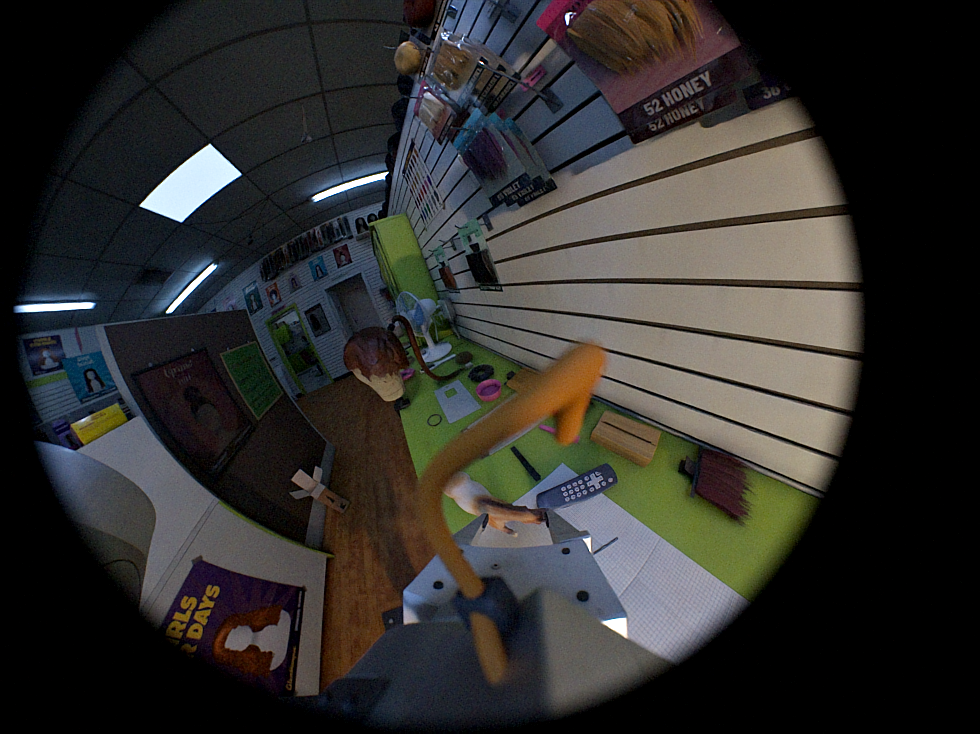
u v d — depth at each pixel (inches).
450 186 19.43
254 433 22.76
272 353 113.78
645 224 4.19
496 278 16.30
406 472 40.92
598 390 11.32
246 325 36.82
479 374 24.76
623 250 6.28
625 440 5.71
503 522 4.20
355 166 71.55
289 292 116.03
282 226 84.96
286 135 26.14
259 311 105.41
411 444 16.43
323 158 51.68
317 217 104.75
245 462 14.86
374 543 16.69
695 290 2.55
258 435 23.70
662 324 5.11
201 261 41.77
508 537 4.51
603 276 8.49
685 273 2.91
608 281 8.54
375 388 21.39
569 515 4.18
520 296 18.47
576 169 6.14
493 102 5.91
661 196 2.60
